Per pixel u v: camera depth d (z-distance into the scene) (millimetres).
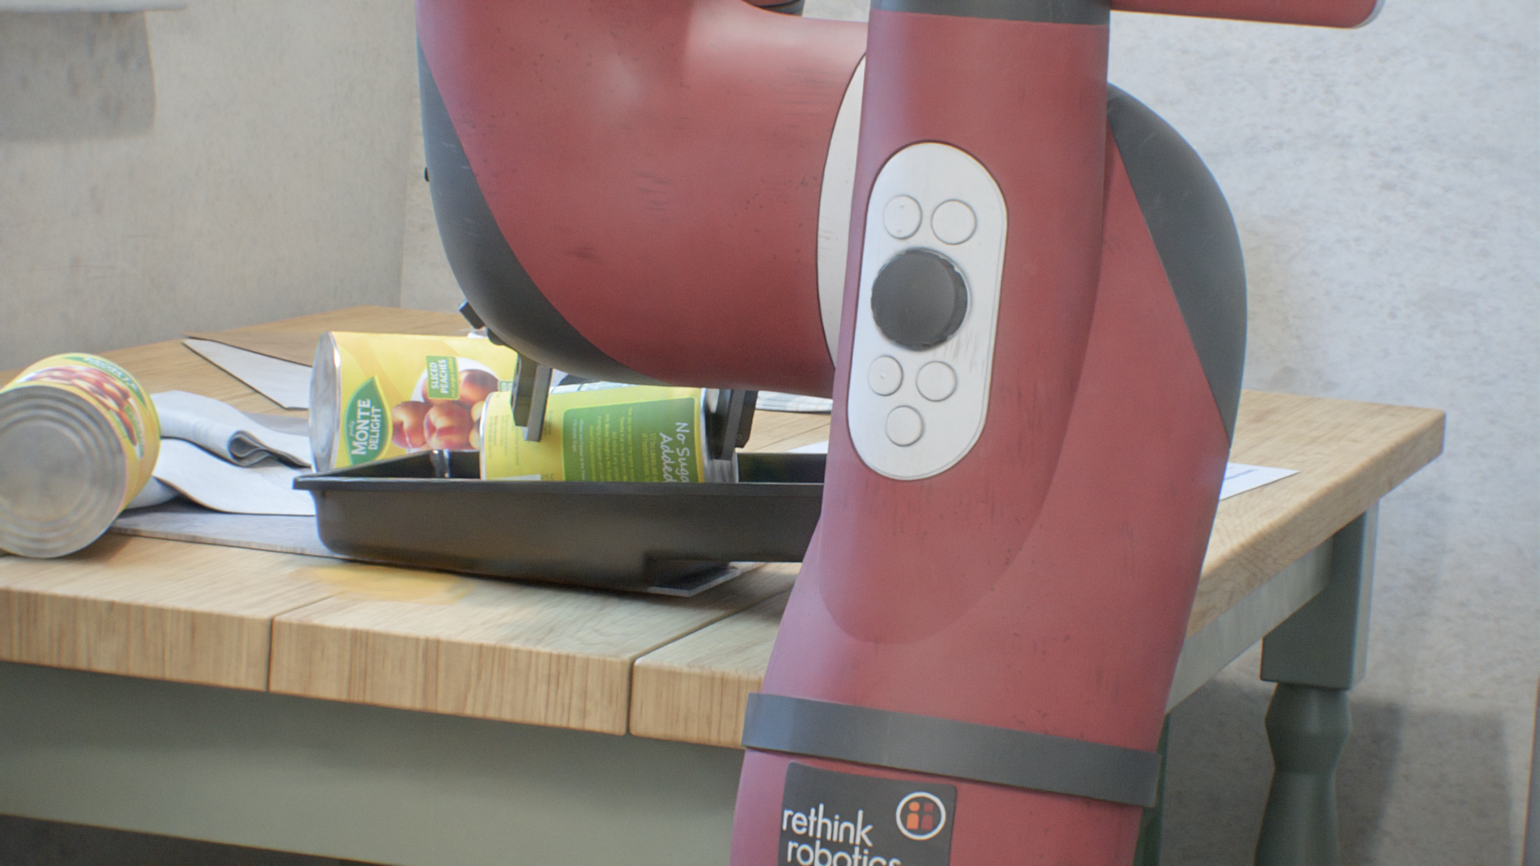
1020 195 1497
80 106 2849
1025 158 1497
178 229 3017
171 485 2148
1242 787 3299
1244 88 3252
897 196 1505
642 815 1920
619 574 1989
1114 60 3275
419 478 2147
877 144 1513
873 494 1505
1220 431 1551
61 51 2815
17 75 2757
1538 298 3210
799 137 1584
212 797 1971
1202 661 2555
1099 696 1511
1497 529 3233
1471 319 3224
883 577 1502
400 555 2026
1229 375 1558
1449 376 3232
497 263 1640
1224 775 3301
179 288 3028
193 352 2874
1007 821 1500
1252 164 3256
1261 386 3268
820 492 1945
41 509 1996
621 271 1615
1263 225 3258
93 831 2977
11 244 2772
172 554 2036
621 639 1891
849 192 1572
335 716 1953
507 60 1619
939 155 1497
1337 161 3239
